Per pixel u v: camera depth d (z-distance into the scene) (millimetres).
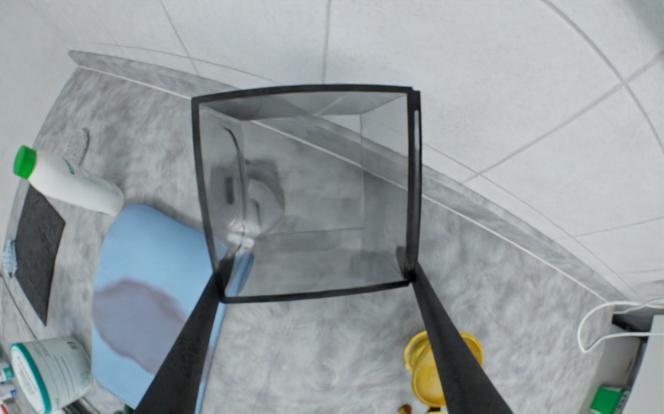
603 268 274
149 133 349
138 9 182
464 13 110
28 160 132
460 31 124
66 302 274
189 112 361
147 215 293
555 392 307
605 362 370
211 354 287
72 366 208
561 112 129
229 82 303
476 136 211
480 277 345
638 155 96
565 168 173
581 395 304
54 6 144
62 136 333
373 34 159
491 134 198
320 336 314
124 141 343
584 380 313
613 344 383
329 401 295
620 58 60
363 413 293
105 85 362
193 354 66
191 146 350
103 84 363
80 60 335
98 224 312
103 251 256
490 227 352
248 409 282
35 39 186
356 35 166
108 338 243
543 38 92
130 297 266
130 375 255
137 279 272
